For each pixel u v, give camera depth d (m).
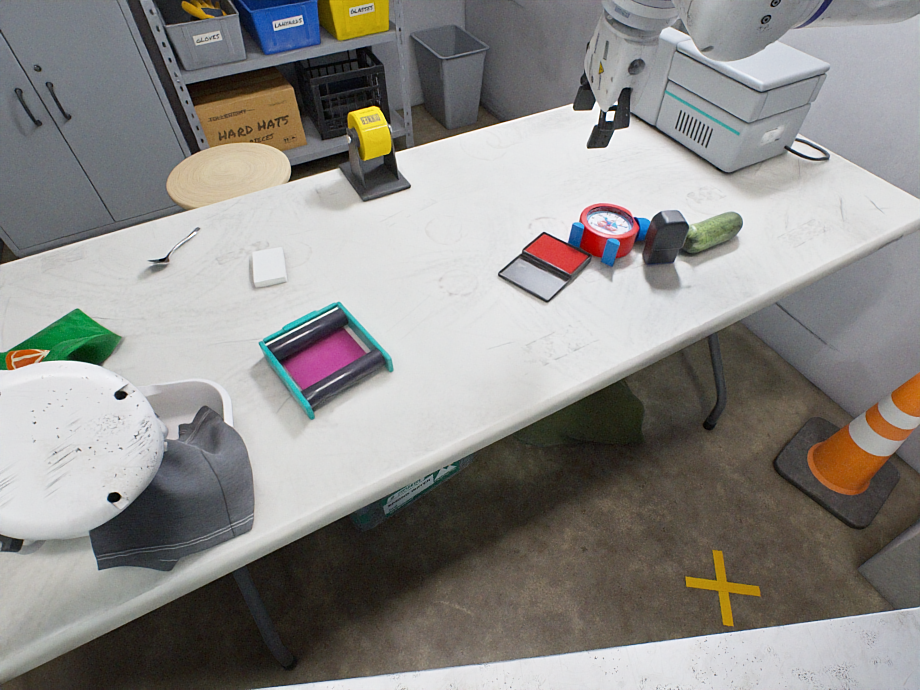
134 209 2.162
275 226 1.055
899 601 1.264
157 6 2.057
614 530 1.413
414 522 1.425
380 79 2.346
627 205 1.105
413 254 1.001
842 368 1.614
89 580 0.620
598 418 1.512
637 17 0.586
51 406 0.292
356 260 0.990
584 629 1.258
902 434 1.278
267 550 0.669
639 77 0.653
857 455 1.372
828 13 0.474
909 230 1.079
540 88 2.422
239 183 1.383
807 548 1.381
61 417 0.293
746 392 1.703
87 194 2.038
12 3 1.581
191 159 1.458
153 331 0.874
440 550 1.377
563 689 0.524
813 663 0.538
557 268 0.954
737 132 1.105
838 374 1.633
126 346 0.853
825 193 1.138
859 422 1.357
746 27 0.455
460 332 0.875
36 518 0.280
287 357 0.835
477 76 2.619
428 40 2.711
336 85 2.459
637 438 1.552
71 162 1.940
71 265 0.979
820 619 1.271
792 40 1.387
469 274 0.966
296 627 1.258
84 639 0.601
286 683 1.184
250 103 2.169
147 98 1.924
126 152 2.008
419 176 1.171
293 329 0.838
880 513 1.442
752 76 1.040
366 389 0.801
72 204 2.035
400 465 0.720
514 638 1.245
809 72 1.064
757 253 1.008
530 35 2.341
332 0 2.001
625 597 1.304
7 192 1.902
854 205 1.110
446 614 1.278
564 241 1.002
